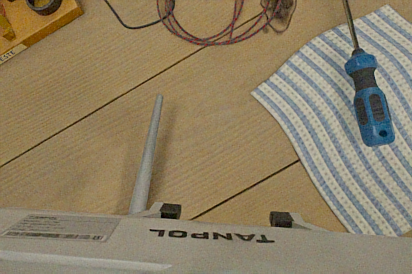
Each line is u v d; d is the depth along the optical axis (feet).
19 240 0.327
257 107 1.211
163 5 1.355
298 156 1.155
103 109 1.320
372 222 1.072
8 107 1.400
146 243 0.335
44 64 1.406
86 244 0.326
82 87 1.354
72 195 1.279
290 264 0.307
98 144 1.297
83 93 1.349
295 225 0.500
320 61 1.195
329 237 0.375
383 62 1.153
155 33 1.339
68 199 1.279
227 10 1.300
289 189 1.141
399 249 0.353
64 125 1.338
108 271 0.293
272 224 0.532
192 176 1.209
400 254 0.341
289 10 1.253
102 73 1.349
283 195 1.141
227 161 1.196
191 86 1.271
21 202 1.312
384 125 1.027
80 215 0.402
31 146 1.349
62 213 0.405
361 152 1.115
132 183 1.245
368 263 0.317
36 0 1.394
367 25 1.186
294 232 0.384
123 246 0.326
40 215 0.393
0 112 1.403
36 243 0.323
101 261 0.298
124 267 0.297
